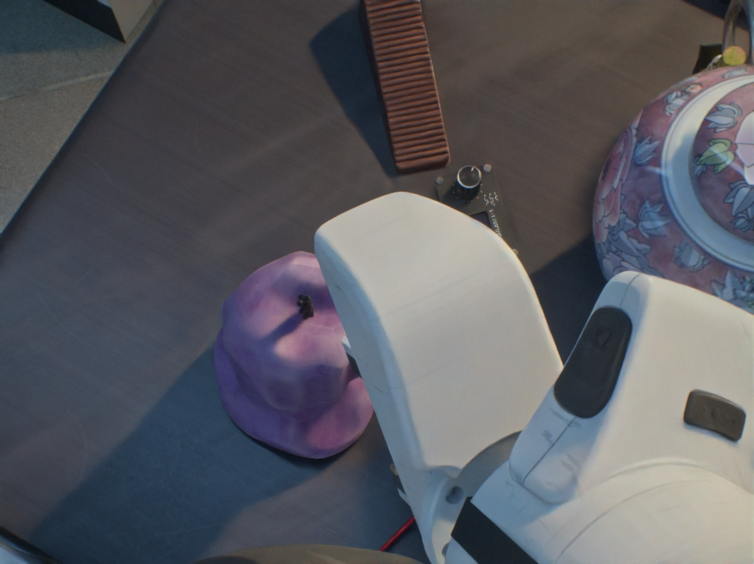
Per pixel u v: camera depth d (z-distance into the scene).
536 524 0.305
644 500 0.292
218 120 0.691
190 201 0.678
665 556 0.276
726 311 0.323
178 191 0.680
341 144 0.684
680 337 0.314
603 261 0.579
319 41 0.701
